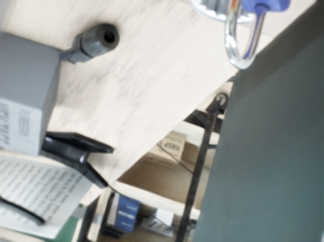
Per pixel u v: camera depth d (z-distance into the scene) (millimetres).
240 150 940
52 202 795
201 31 500
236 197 893
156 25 508
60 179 823
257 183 842
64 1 510
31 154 669
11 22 560
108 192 2808
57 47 579
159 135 693
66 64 603
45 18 540
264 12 342
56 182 820
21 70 569
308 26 863
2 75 565
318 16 844
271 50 962
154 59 555
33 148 651
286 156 789
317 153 717
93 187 908
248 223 825
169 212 2961
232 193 911
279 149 815
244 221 839
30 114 575
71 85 639
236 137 974
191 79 569
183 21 494
